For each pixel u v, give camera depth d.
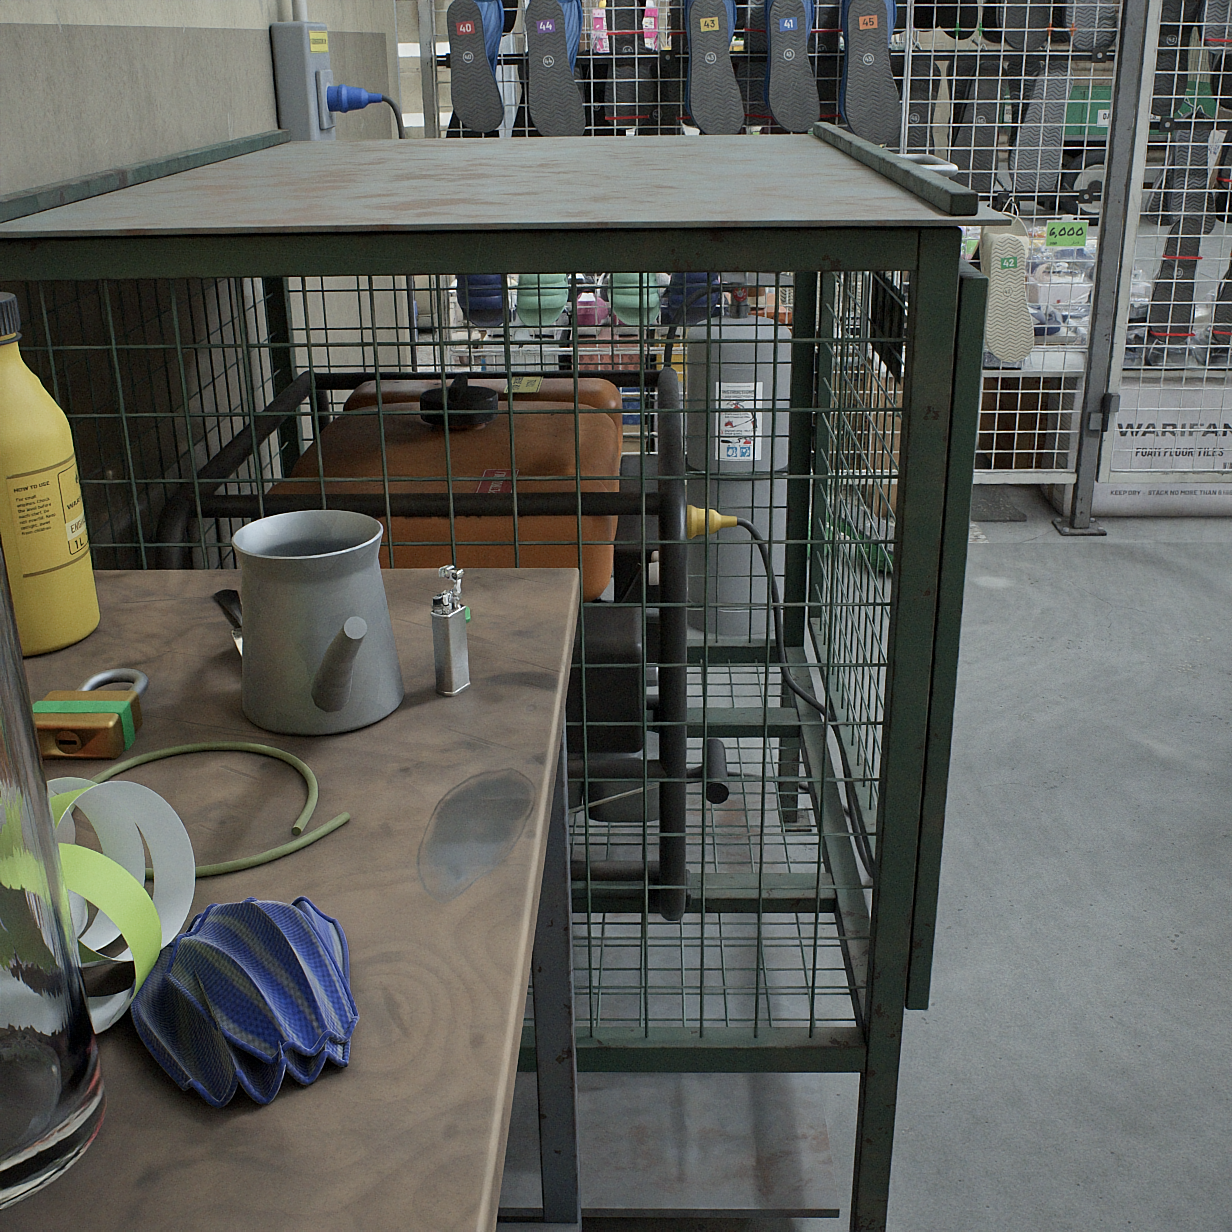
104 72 1.418
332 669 0.681
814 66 3.100
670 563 1.217
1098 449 3.490
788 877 1.499
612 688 1.301
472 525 1.261
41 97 1.271
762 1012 1.633
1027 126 3.160
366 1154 0.470
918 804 1.152
